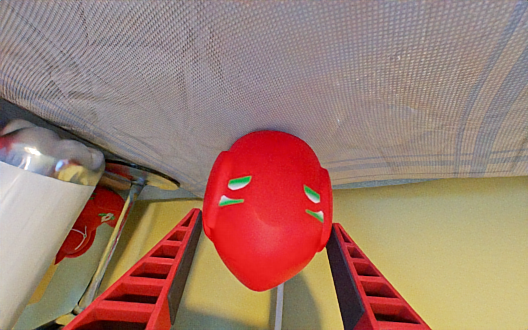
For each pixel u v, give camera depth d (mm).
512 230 181
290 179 116
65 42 105
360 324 90
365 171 174
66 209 160
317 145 152
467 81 93
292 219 108
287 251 105
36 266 154
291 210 109
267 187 112
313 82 106
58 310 423
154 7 85
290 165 120
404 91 102
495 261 178
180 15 86
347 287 102
